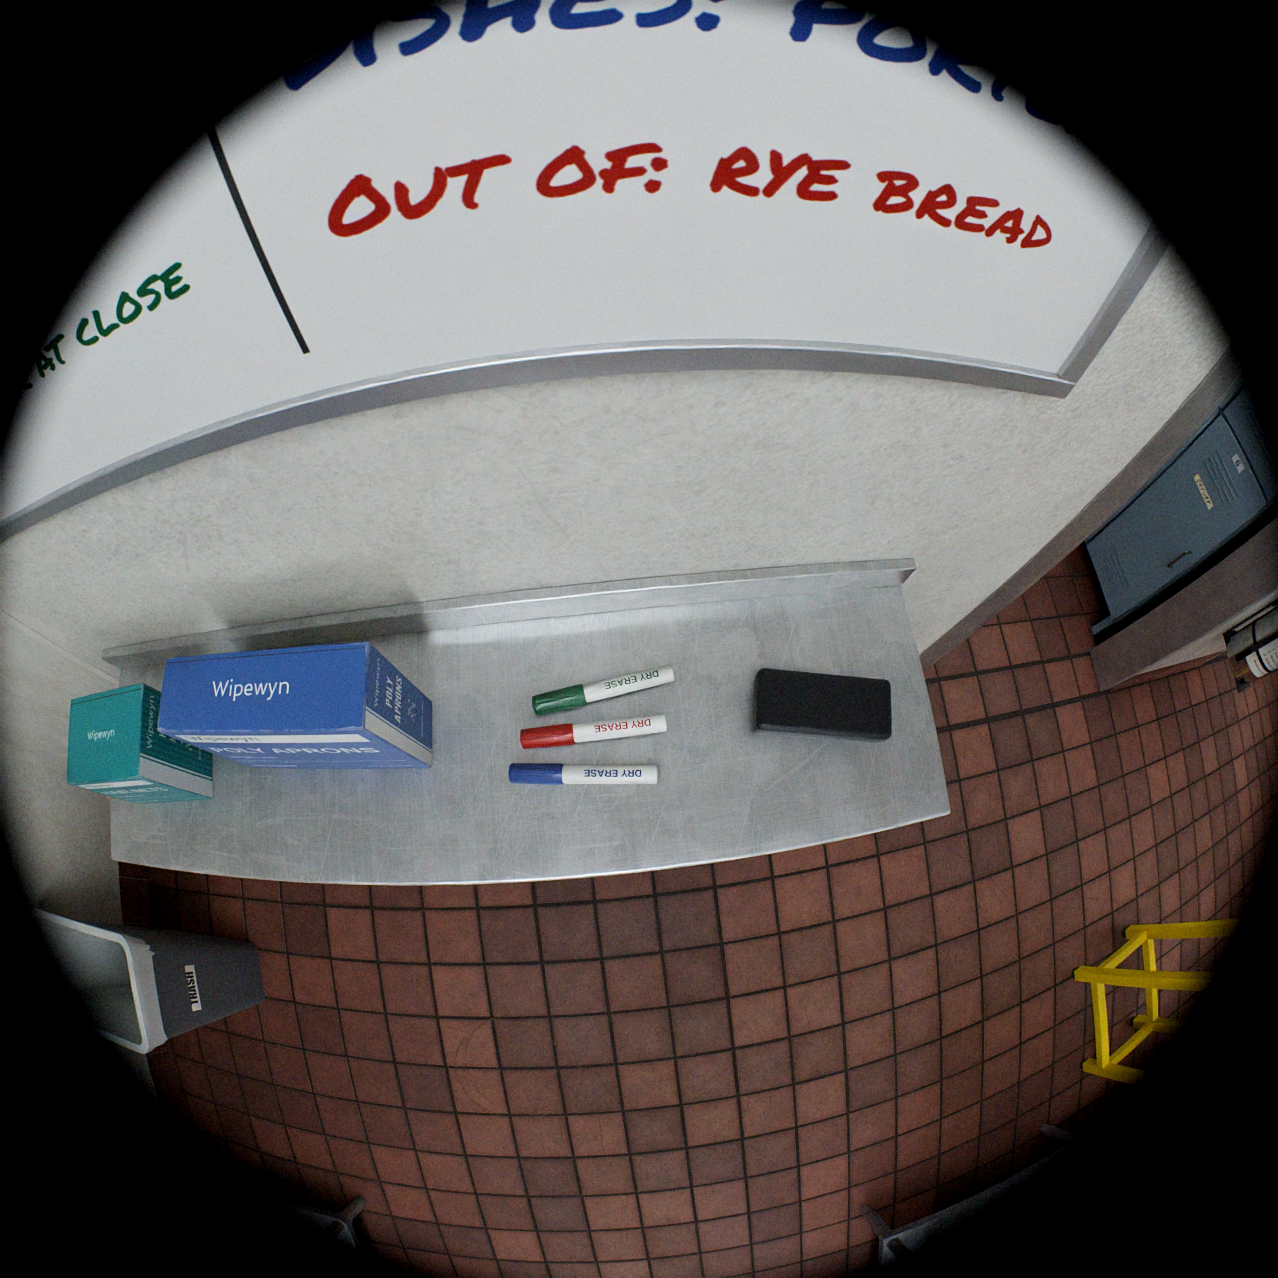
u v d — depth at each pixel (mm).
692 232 201
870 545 504
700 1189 1131
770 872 1482
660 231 200
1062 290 212
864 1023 1321
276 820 470
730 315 247
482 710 515
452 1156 1145
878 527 474
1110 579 1595
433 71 115
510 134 148
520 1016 1329
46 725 719
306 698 360
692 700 523
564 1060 1286
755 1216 1084
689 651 538
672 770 501
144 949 820
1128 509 1448
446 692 519
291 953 1340
